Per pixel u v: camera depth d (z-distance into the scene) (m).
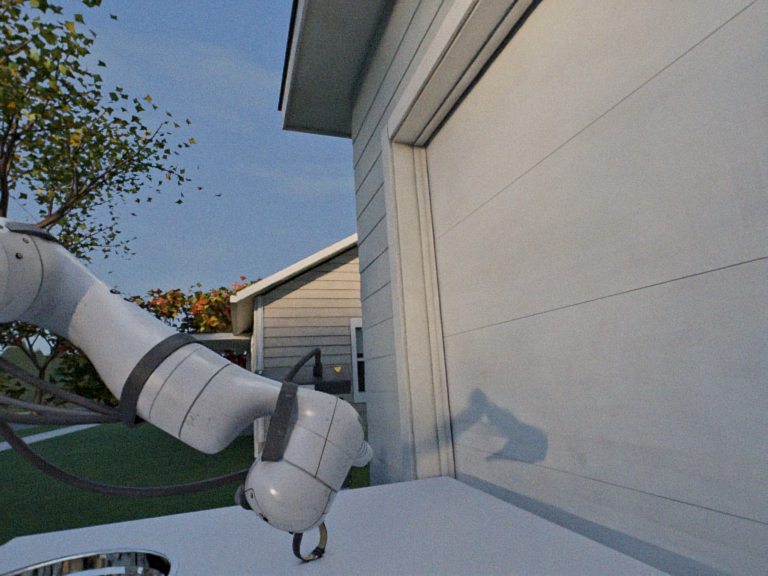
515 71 1.385
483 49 1.472
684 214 0.861
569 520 1.149
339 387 0.543
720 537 0.794
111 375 0.315
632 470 0.973
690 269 0.850
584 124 1.114
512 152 1.404
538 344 1.277
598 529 1.057
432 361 1.846
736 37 0.774
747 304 0.754
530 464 1.312
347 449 0.322
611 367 1.024
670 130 0.891
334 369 0.553
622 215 0.997
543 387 1.255
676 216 0.876
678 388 0.867
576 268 1.134
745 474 0.756
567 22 1.166
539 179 1.280
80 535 1.109
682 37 0.868
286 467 0.300
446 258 1.841
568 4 1.163
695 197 0.841
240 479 0.350
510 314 1.413
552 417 1.217
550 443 1.226
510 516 1.050
